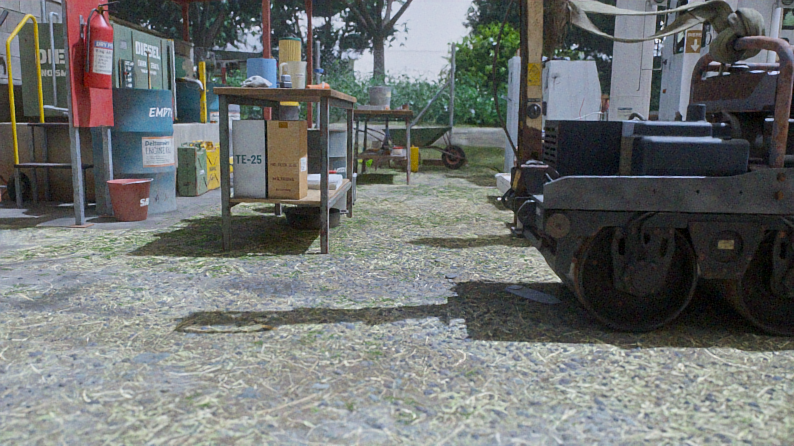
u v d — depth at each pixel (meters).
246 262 3.014
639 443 1.374
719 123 2.109
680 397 1.610
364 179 7.262
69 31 3.649
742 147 1.982
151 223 4.028
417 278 2.777
